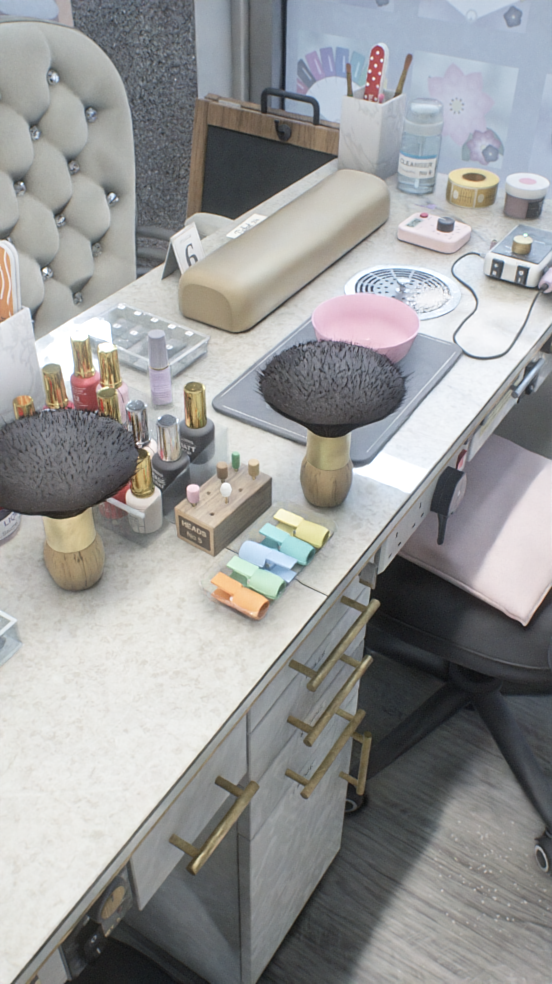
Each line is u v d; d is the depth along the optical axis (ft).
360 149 4.623
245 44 6.392
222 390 3.205
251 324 3.530
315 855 3.968
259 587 2.432
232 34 6.359
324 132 5.659
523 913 4.384
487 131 5.982
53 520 2.311
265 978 4.143
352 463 2.926
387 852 4.611
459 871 4.540
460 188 4.432
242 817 2.996
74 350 2.821
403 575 4.061
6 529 2.596
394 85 6.160
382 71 4.552
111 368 2.787
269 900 3.569
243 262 3.543
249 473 2.654
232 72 6.525
